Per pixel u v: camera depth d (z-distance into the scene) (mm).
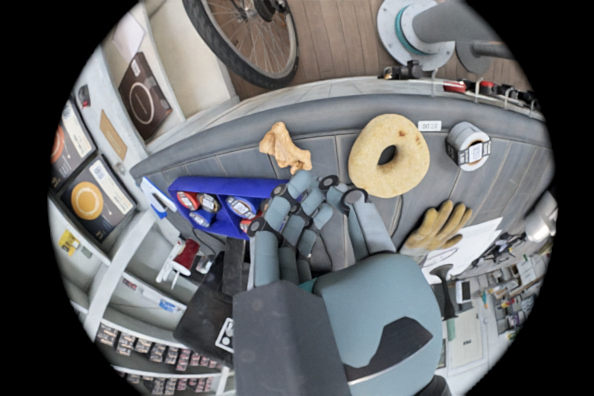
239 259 395
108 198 459
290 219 112
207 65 731
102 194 428
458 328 1794
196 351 246
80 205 325
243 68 368
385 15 453
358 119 182
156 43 562
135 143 359
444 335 1841
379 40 591
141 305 614
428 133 169
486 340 1223
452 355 1444
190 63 713
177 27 512
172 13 425
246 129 217
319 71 795
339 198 101
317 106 184
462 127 137
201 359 710
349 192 98
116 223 512
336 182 112
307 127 202
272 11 362
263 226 88
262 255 74
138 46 295
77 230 275
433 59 537
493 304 1610
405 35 456
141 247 726
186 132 609
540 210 126
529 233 156
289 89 813
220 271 458
